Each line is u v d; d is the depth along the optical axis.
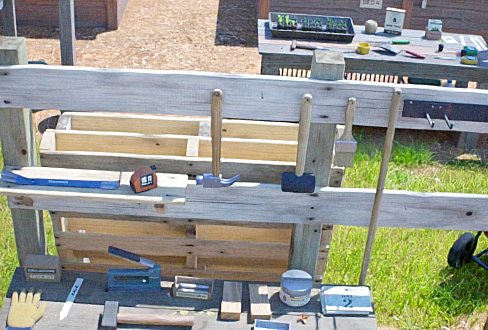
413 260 3.928
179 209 2.424
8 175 2.270
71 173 2.336
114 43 5.961
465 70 4.597
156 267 2.375
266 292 2.434
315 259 2.568
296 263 2.578
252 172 2.488
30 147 2.347
